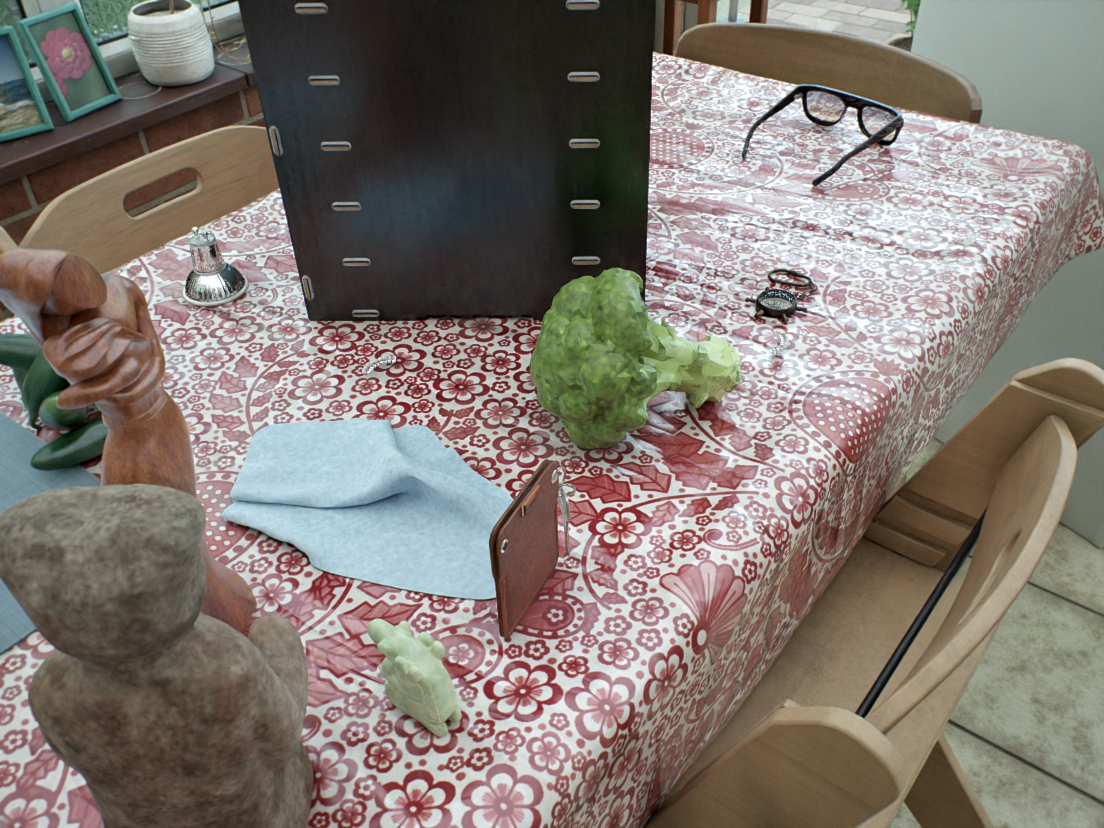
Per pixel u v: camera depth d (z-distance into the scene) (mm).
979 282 1023
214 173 1311
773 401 885
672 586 720
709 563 733
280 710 511
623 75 839
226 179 1323
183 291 1049
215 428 879
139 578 432
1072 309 1620
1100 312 1580
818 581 911
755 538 757
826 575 926
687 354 834
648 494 799
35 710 485
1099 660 1570
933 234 1099
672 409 881
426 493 786
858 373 909
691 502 789
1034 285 1231
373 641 695
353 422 875
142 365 577
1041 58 1514
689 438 850
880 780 584
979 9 1571
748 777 668
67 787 618
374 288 978
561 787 611
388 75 847
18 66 1684
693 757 824
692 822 746
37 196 1734
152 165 1254
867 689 930
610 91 848
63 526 437
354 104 864
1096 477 1696
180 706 476
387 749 630
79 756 489
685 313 996
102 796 509
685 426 862
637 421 788
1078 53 1464
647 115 860
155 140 1867
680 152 1277
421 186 909
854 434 852
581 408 785
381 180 907
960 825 1227
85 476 833
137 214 1896
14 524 438
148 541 435
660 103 1399
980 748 1459
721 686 794
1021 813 1382
